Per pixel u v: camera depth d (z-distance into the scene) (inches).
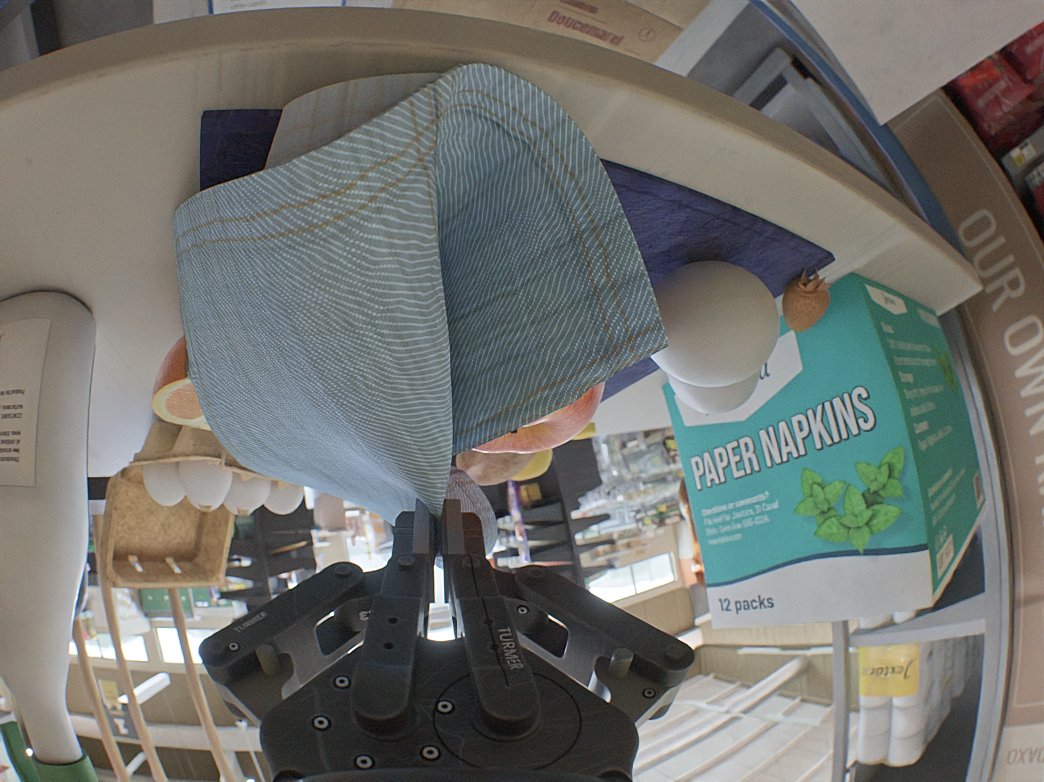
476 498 9.58
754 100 40.23
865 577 10.51
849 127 30.09
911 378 10.84
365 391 4.88
